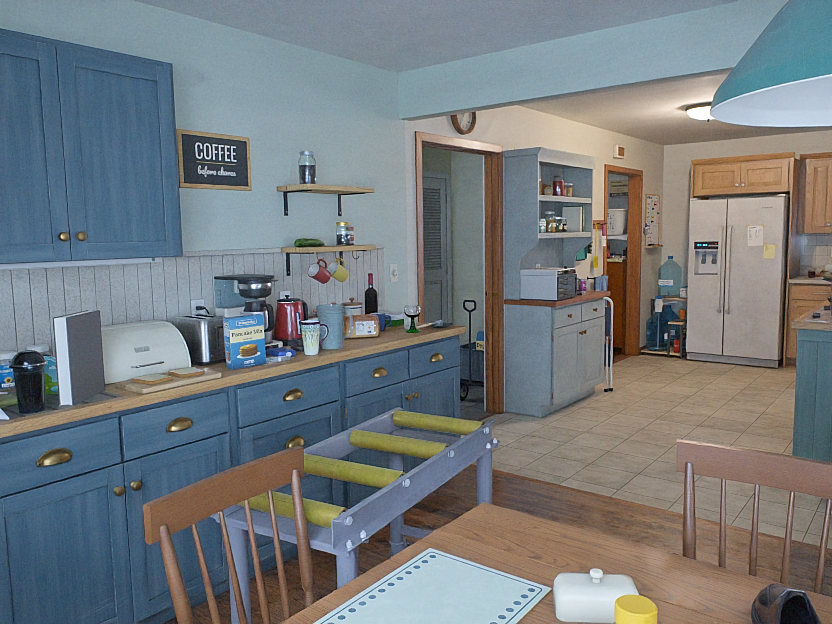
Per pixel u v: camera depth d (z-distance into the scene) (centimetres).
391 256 422.2
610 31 332.9
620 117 598.7
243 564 191.2
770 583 129.9
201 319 280.8
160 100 259.6
